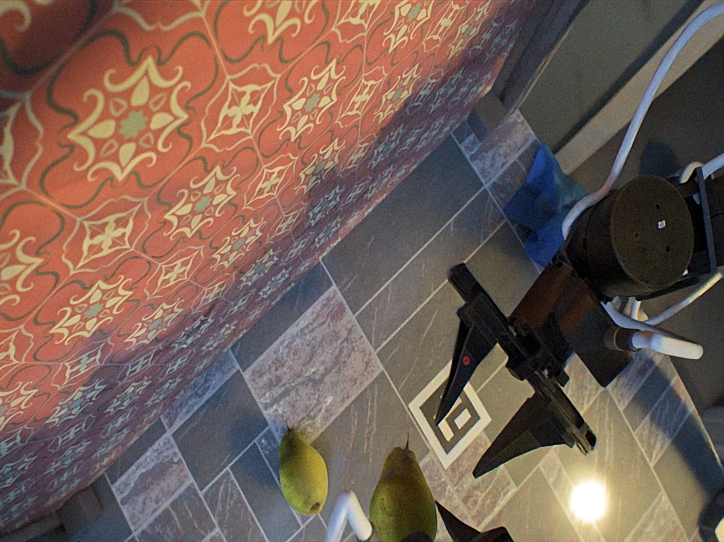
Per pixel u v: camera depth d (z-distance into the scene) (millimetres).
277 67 199
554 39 428
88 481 514
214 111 188
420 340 561
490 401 550
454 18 307
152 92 153
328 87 248
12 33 98
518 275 572
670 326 1402
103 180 166
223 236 293
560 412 323
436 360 558
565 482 535
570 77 1121
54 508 482
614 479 534
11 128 117
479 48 404
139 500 535
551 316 309
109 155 159
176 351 402
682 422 543
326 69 232
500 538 256
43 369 234
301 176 317
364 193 490
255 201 289
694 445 538
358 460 541
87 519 497
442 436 544
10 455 278
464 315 342
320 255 557
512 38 464
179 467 541
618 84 986
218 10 147
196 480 539
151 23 130
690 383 1375
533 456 540
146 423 523
